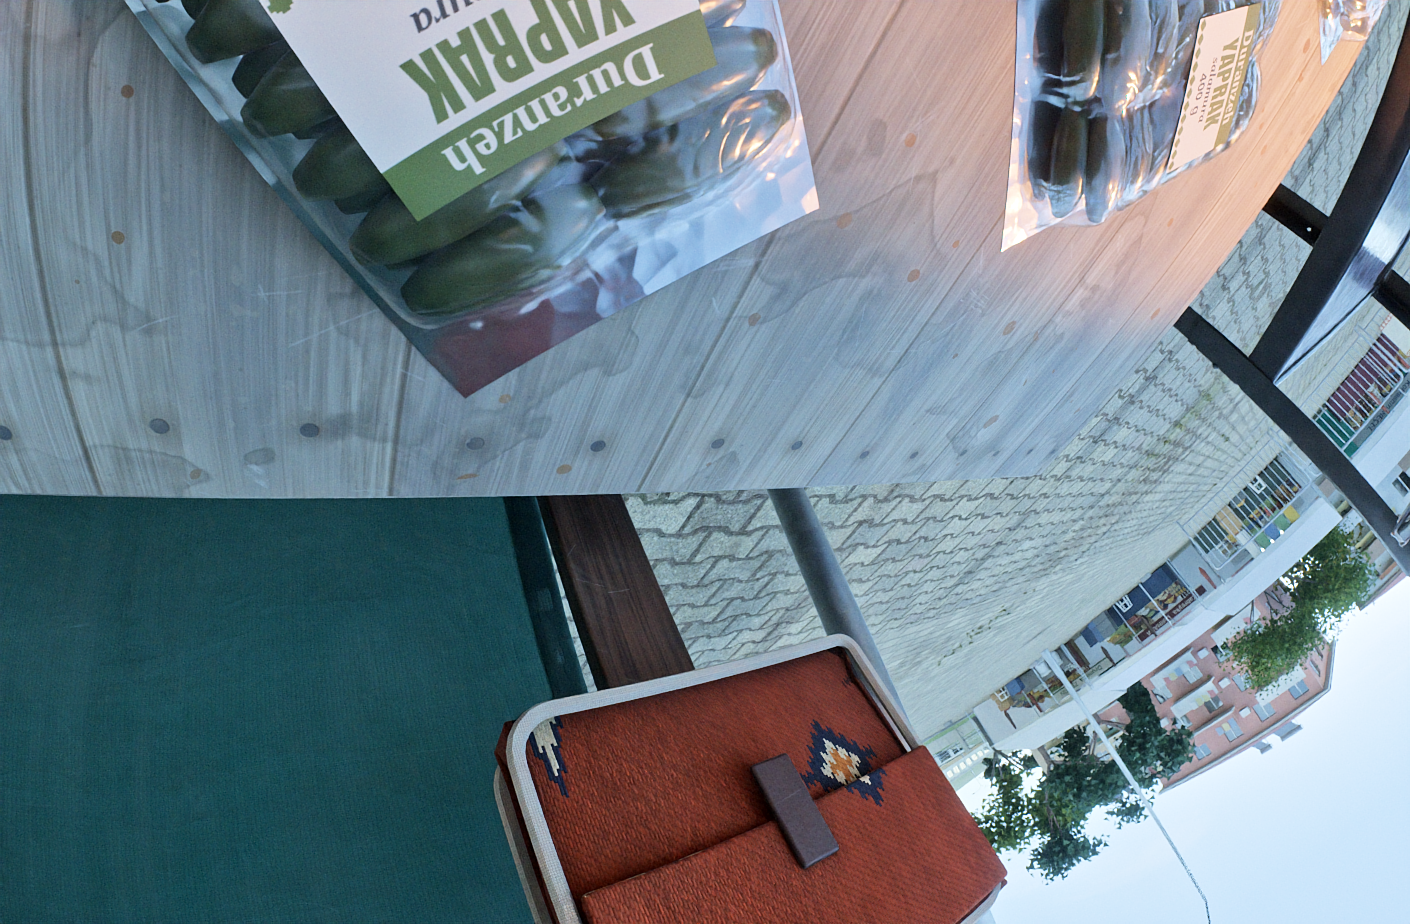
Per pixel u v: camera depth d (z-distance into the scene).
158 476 0.166
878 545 2.308
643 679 0.326
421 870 0.299
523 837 0.219
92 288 0.116
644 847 0.208
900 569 2.681
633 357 0.229
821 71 0.170
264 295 0.147
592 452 0.259
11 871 0.154
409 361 0.187
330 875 0.271
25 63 0.069
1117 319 0.389
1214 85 0.194
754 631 2.437
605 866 0.198
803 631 2.740
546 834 0.193
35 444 0.131
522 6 0.100
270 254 0.140
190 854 0.240
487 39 0.102
